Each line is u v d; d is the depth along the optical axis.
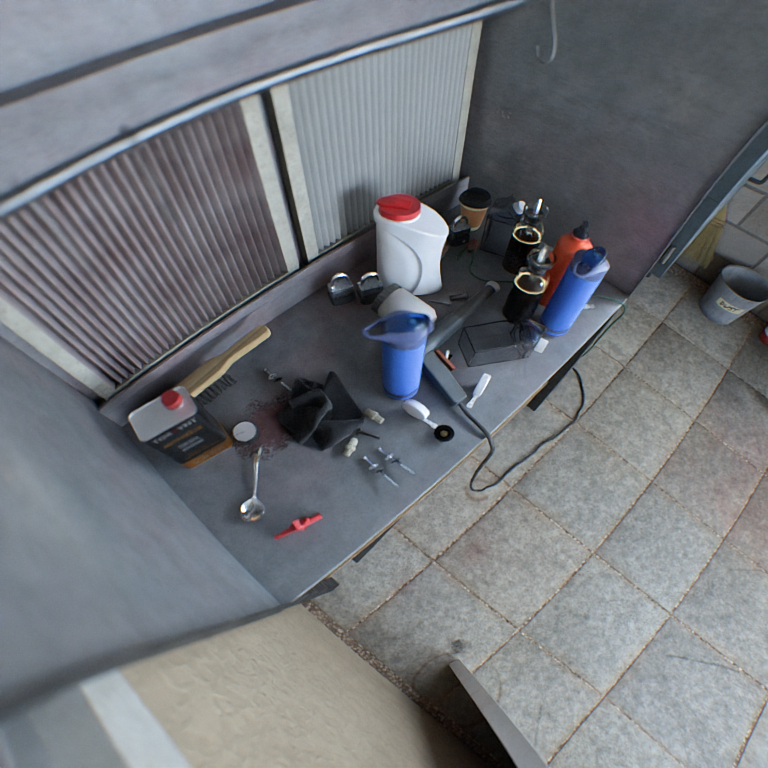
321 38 0.516
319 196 0.819
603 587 1.391
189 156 0.562
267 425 0.868
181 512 0.719
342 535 0.766
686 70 0.566
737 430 1.645
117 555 0.371
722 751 1.131
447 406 0.878
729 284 1.877
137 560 0.400
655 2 0.539
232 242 0.759
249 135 0.594
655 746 1.139
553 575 1.425
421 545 1.498
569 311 0.853
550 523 1.514
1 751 0.279
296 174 0.724
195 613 0.401
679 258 2.062
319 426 0.844
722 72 0.542
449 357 0.910
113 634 0.256
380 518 0.779
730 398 1.718
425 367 0.872
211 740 0.393
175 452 0.740
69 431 0.542
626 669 1.251
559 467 1.612
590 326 0.961
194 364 0.906
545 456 1.634
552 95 0.740
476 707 1.222
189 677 0.475
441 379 0.863
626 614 1.338
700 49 0.540
